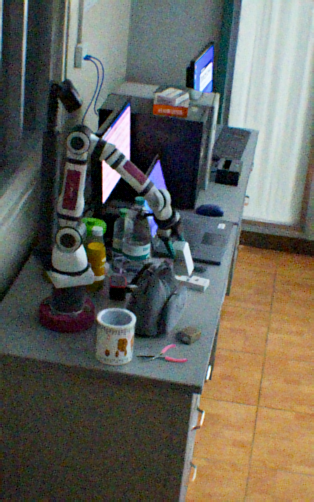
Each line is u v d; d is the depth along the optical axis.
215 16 4.881
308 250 5.342
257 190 5.296
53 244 3.041
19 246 3.447
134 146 3.812
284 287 5.004
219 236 3.675
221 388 4.154
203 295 3.301
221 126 4.824
